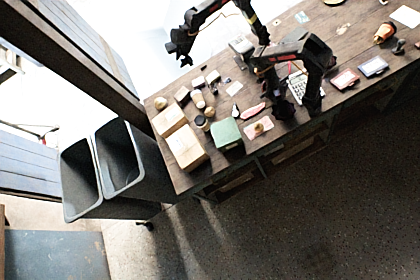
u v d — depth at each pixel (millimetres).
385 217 1602
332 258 1611
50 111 3181
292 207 1806
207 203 2029
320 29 1302
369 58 1153
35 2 930
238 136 1124
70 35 1068
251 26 1233
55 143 2821
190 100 1408
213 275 1808
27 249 1562
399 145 1731
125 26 1862
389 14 1204
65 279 1686
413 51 1099
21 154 1923
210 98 1367
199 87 1422
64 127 2971
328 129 1566
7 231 1510
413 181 1625
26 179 1837
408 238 1524
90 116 2895
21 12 807
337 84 1140
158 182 1501
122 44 3216
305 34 1294
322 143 1792
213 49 2657
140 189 1429
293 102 1195
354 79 1122
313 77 882
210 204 2017
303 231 1725
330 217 1703
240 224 1881
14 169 1792
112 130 1616
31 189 1827
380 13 1222
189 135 1219
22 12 813
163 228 2072
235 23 2697
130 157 1822
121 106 1325
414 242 1507
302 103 1083
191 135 1215
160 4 1819
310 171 1860
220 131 1164
